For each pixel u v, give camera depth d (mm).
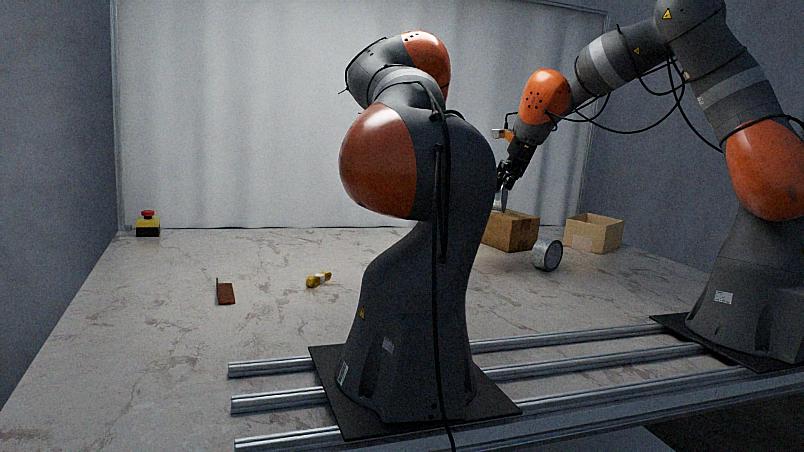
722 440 2341
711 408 996
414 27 1932
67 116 1781
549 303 1358
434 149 709
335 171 1969
